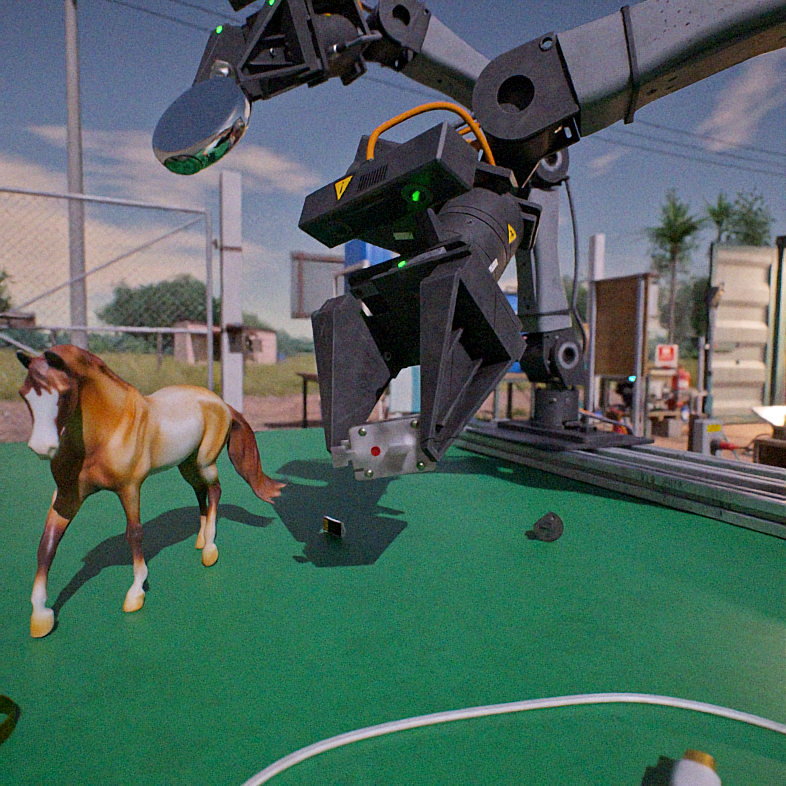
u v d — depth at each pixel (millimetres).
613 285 4795
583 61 356
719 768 211
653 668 278
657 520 529
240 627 314
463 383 318
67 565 401
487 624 321
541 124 369
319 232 376
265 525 499
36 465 744
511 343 322
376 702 248
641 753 218
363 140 414
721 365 7146
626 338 4682
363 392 375
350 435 308
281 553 430
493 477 705
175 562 409
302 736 225
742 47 348
